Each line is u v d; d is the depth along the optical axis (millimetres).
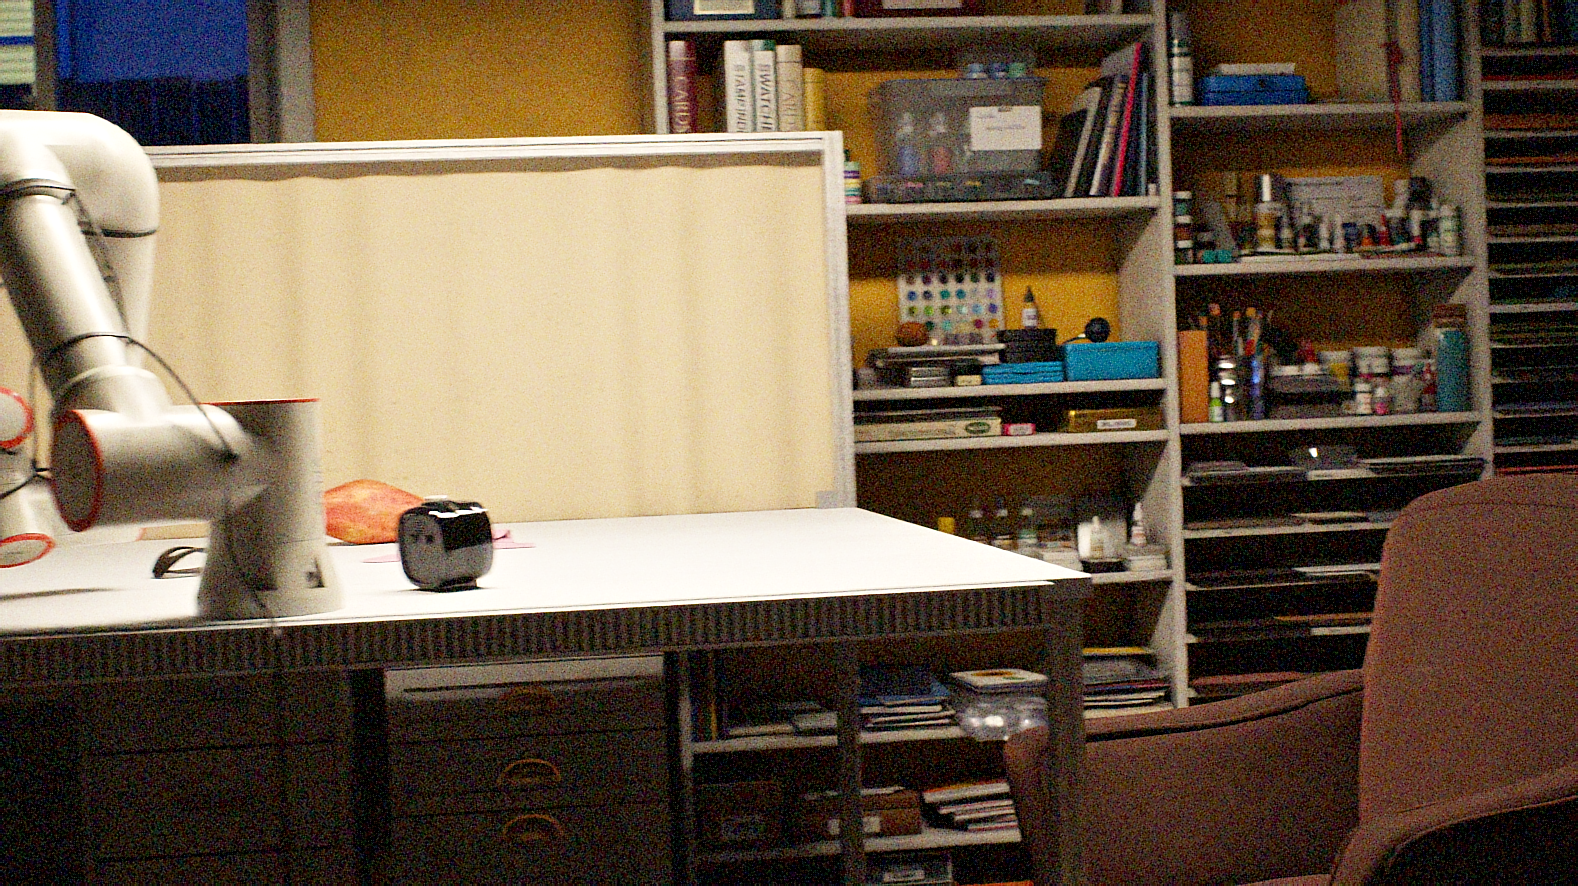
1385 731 3062
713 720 4023
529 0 4224
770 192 3627
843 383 3615
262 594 2242
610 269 3581
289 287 3514
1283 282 4442
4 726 4095
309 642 2207
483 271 3554
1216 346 4250
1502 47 4188
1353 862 2371
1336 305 4458
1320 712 3107
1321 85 4442
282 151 3465
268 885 3687
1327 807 3078
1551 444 4221
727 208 3615
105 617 2311
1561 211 4391
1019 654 4387
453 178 3545
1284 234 4313
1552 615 2808
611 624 2255
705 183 3614
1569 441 4227
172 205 3478
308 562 2279
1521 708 2833
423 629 2228
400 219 3535
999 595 2321
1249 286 4432
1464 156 4223
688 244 3607
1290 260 4146
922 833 4116
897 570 2505
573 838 3827
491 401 3561
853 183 4037
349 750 3773
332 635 2214
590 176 3576
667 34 4000
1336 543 4471
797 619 2285
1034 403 4378
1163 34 4092
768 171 3625
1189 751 3041
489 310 3557
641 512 3611
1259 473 4122
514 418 3568
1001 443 4074
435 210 3546
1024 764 3000
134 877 3657
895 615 2302
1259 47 4422
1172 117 4108
